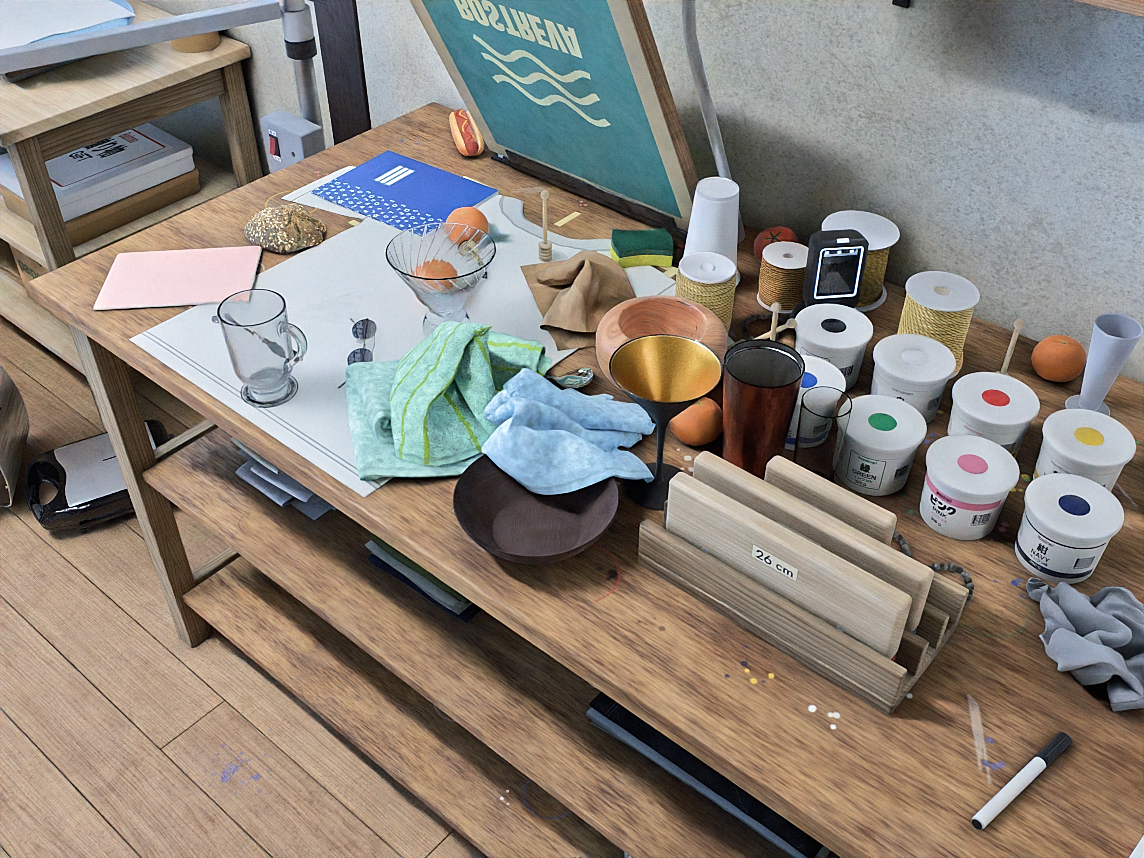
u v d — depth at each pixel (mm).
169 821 1849
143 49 2372
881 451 1234
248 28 2375
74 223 2366
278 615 2001
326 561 1694
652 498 1273
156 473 1841
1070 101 1341
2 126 2091
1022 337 1524
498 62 1605
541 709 1493
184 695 2039
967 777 1009
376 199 1788
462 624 1602
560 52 1475
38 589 2231
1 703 2024
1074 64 1317
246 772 1919
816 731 1045
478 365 1323
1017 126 1398
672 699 1071
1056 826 972
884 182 1559
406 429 1297
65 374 2762
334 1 2136
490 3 1481
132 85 2233
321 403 1406
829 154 1595
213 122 2658
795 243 1567
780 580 1088
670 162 1539
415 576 1626
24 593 2223
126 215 2457
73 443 2446
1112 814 981
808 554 1049
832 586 1044
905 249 1591
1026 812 983
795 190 1664
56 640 2134
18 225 2463
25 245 2400
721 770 1038
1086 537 1130
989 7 1348
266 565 1687
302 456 1334
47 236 2244
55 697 2035
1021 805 988
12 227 2456
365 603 1631
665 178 1586
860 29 1471
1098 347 1334
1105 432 1256
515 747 1448
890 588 1016
